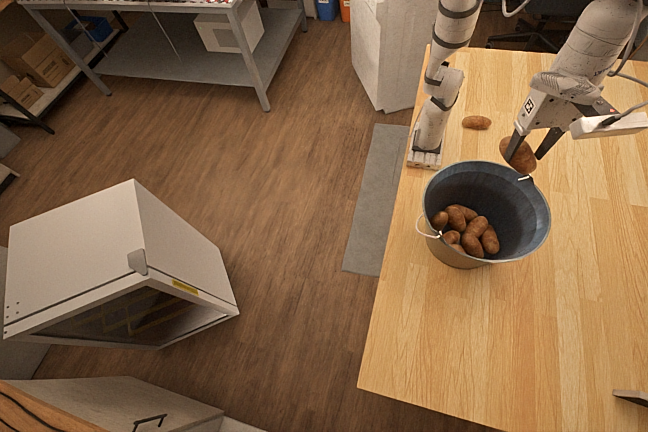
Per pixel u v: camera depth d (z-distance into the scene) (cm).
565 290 92.3
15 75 256.2
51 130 260.4
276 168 222.2
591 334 85.9
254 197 211.8
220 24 235.1
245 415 149.7
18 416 87.2
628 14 38.7
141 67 259.4
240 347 165.4
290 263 186.2
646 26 234.9
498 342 87.3
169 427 104.9
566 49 45.6
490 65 142.8
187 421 115.9
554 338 86.4
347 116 240.4
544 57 142.0
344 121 238.1
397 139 224.1
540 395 80.2
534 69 138.8
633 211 102.2
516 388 81.5
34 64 252.9
